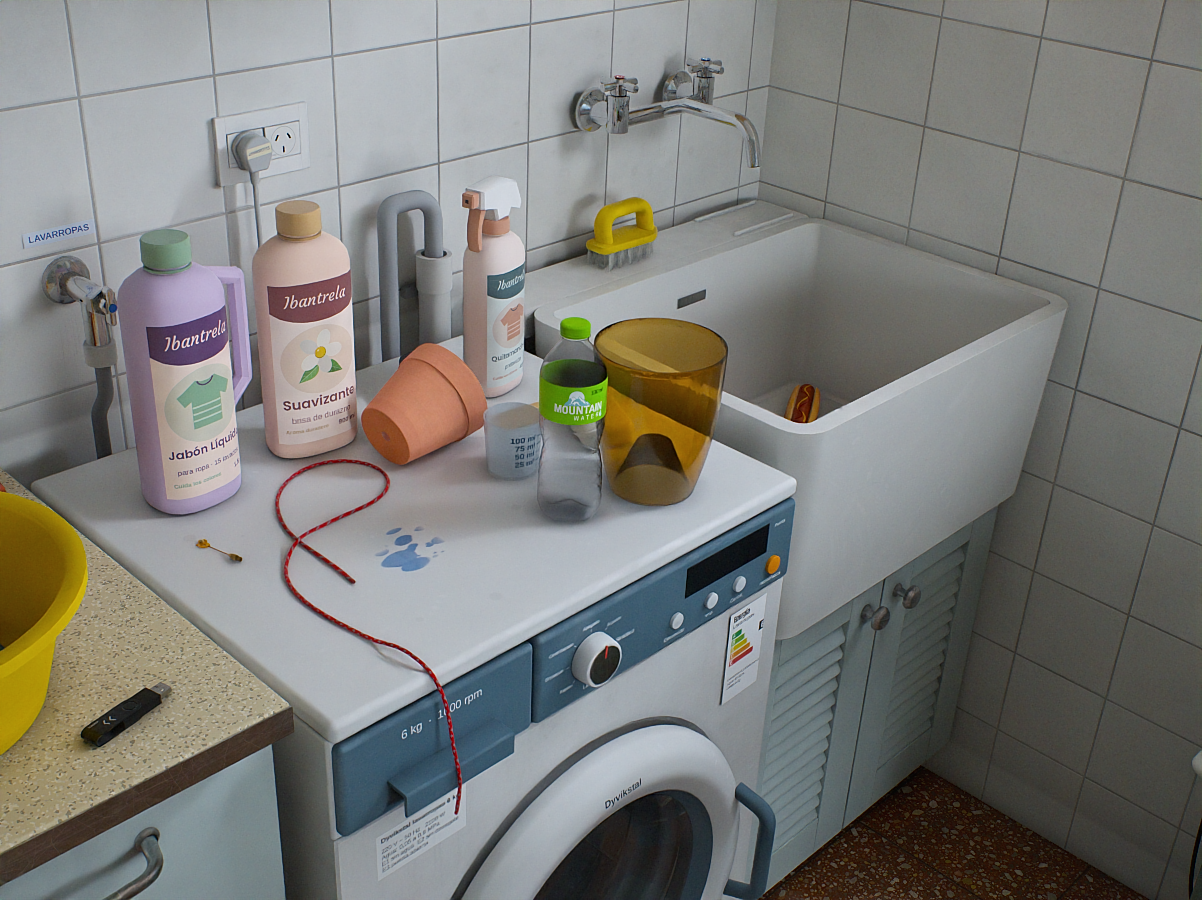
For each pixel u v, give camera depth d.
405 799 1.150
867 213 2.080
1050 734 2.147
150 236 1.263
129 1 1.362
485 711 1.225
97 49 1.357
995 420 1.824
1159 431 1.860
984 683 2.206
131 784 0.986
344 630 1.204
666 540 1.354
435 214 1.692
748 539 1.439
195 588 1.250
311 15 1.514
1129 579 1.963
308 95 1.549
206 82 1.454
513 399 1.607
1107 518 1.957
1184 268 1.766
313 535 1.335
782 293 2.112
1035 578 2.075
